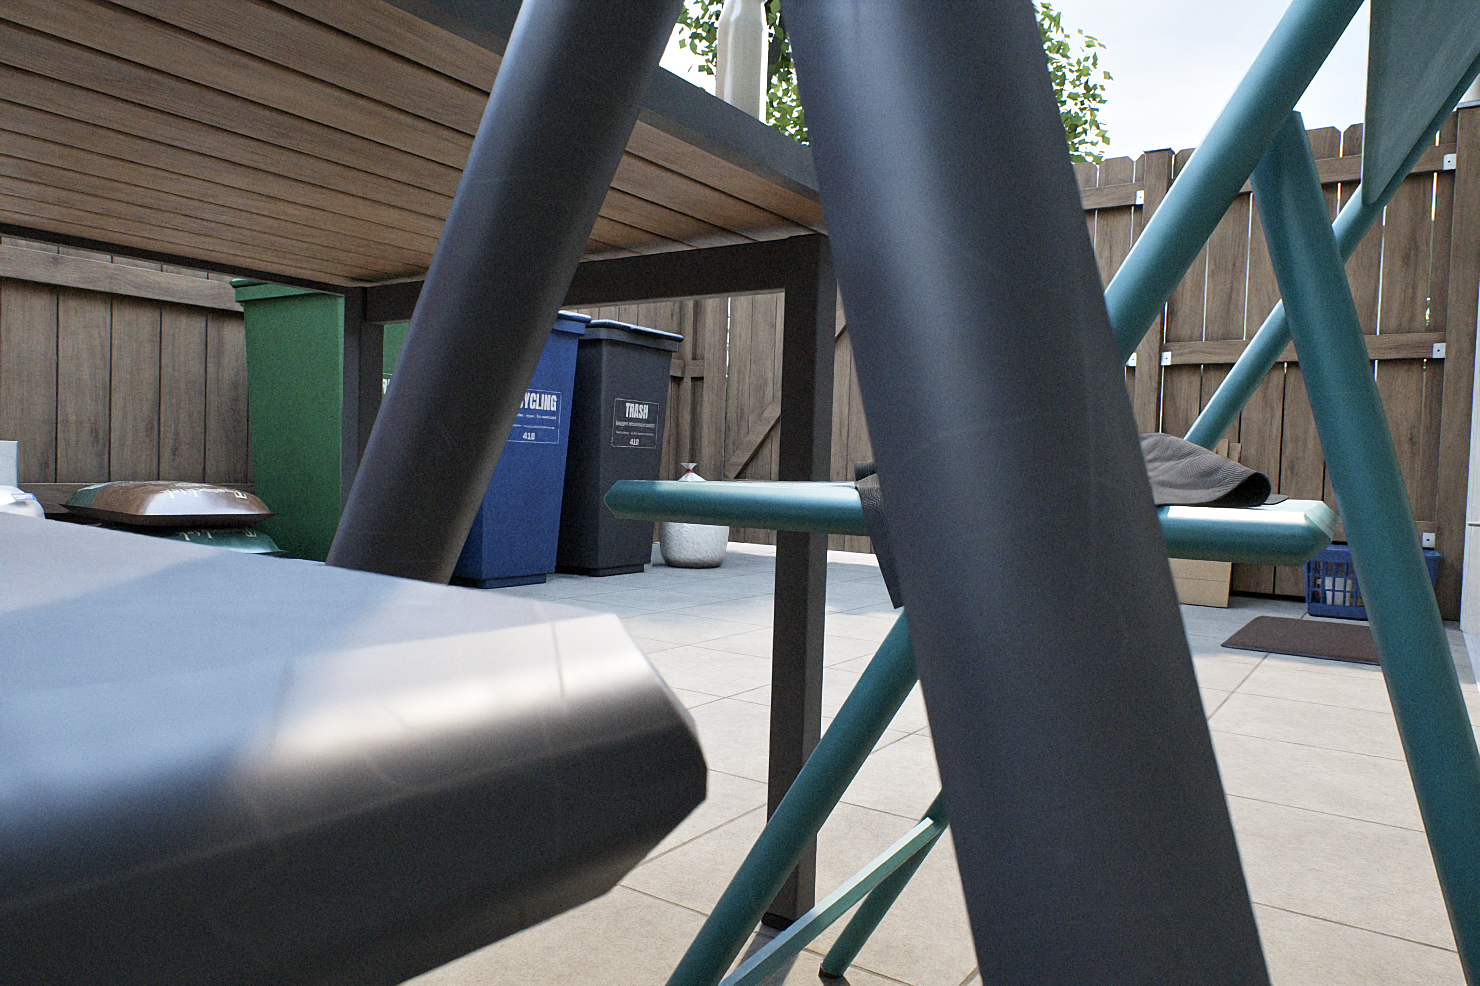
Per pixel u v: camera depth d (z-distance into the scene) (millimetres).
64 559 101
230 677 54
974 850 77
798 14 86
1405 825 1375
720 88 797
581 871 68
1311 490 3810
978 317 76
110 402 3113
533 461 3583
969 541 75
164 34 580
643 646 2512
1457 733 348
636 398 4010
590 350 3859
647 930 994
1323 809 1431
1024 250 76
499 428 173
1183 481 455
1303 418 3823
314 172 858
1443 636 355
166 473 3255
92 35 584
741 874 468
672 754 71
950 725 78
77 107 711
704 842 1229
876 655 434
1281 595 4029
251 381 3164
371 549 175
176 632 64
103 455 3098
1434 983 940
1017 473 74
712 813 1332
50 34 592
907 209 78
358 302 1379
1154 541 76
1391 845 1297
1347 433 363
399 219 1020
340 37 577
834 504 500
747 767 1539
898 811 1364
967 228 76
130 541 122
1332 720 1970
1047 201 78
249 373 3167
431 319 161
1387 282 3668
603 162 156
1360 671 2496
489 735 62
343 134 755
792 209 929
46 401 2963
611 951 949
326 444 2975
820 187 86
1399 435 3651
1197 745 73
